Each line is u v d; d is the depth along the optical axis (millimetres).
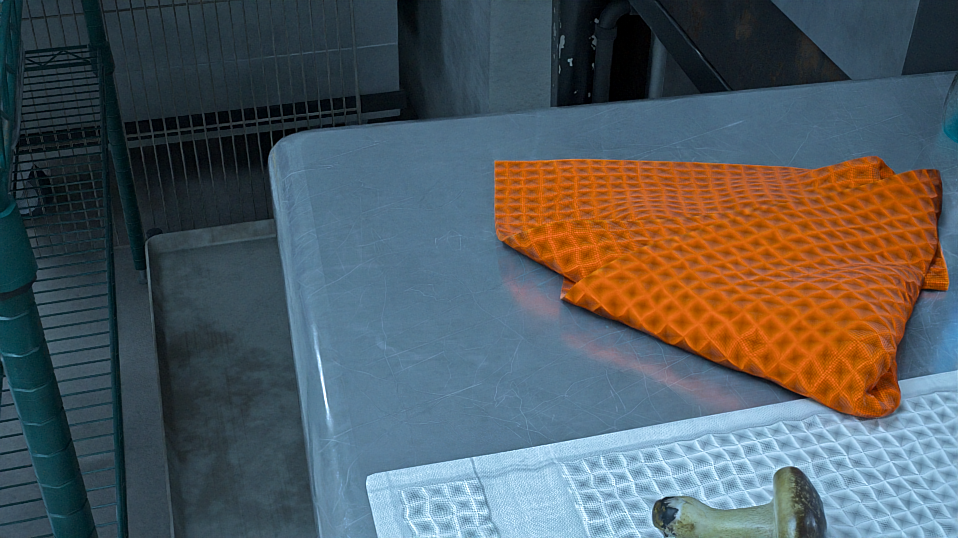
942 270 545
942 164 637
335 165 625
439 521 420
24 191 2014
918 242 546
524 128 661
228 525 1313
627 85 2079
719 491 434
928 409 473
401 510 424
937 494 435
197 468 1384
